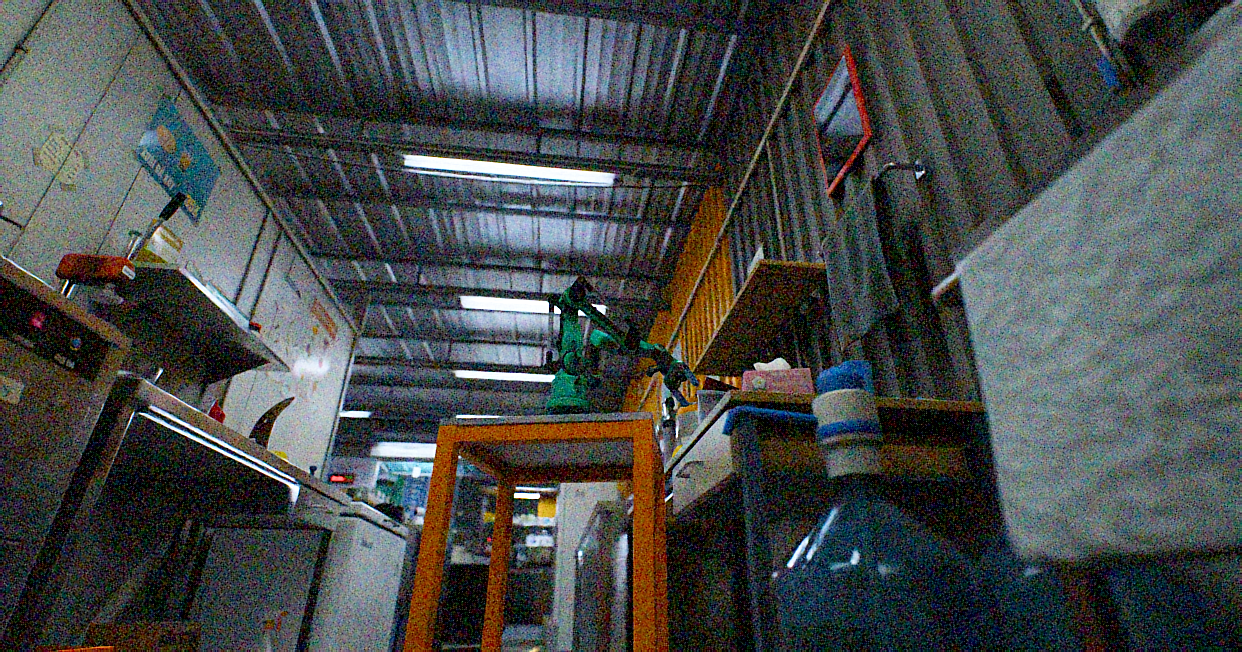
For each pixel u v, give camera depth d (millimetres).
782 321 2148
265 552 2417
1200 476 330
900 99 1540
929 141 1404
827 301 1850
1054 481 417
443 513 1114
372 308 5337
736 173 3033
